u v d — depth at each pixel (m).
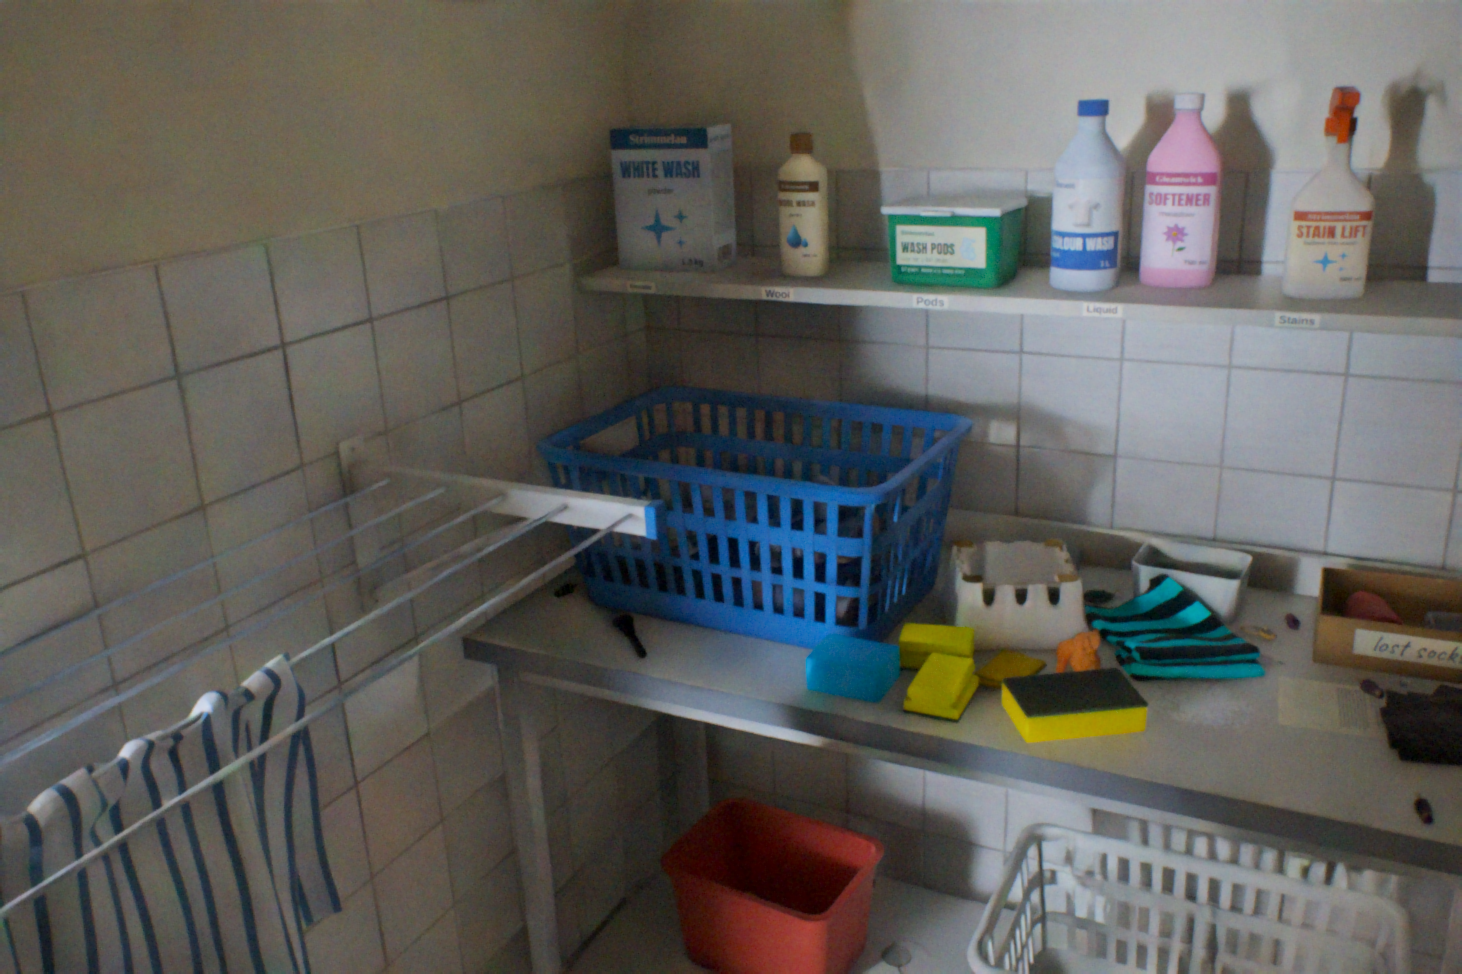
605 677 1.726
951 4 1.840
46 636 1.191
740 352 2.179
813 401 1.983
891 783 2.324
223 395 1.440
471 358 1.828
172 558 1.403
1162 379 1.867
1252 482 1.855
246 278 1.450
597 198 2.069
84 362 1.280
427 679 1.822
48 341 1.243
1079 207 1.653
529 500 1.495
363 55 1.581
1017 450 2.008
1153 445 1.904
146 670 1.391
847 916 2.028
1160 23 1.722
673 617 1.837
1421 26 1.588
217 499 1.452
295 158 1.503
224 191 1.417
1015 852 1.969
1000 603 1.700
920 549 1.800
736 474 1.659
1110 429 1.927
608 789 2.323
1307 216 1.558
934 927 2.201
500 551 1.943
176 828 1.010
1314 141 1.683
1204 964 2.085
